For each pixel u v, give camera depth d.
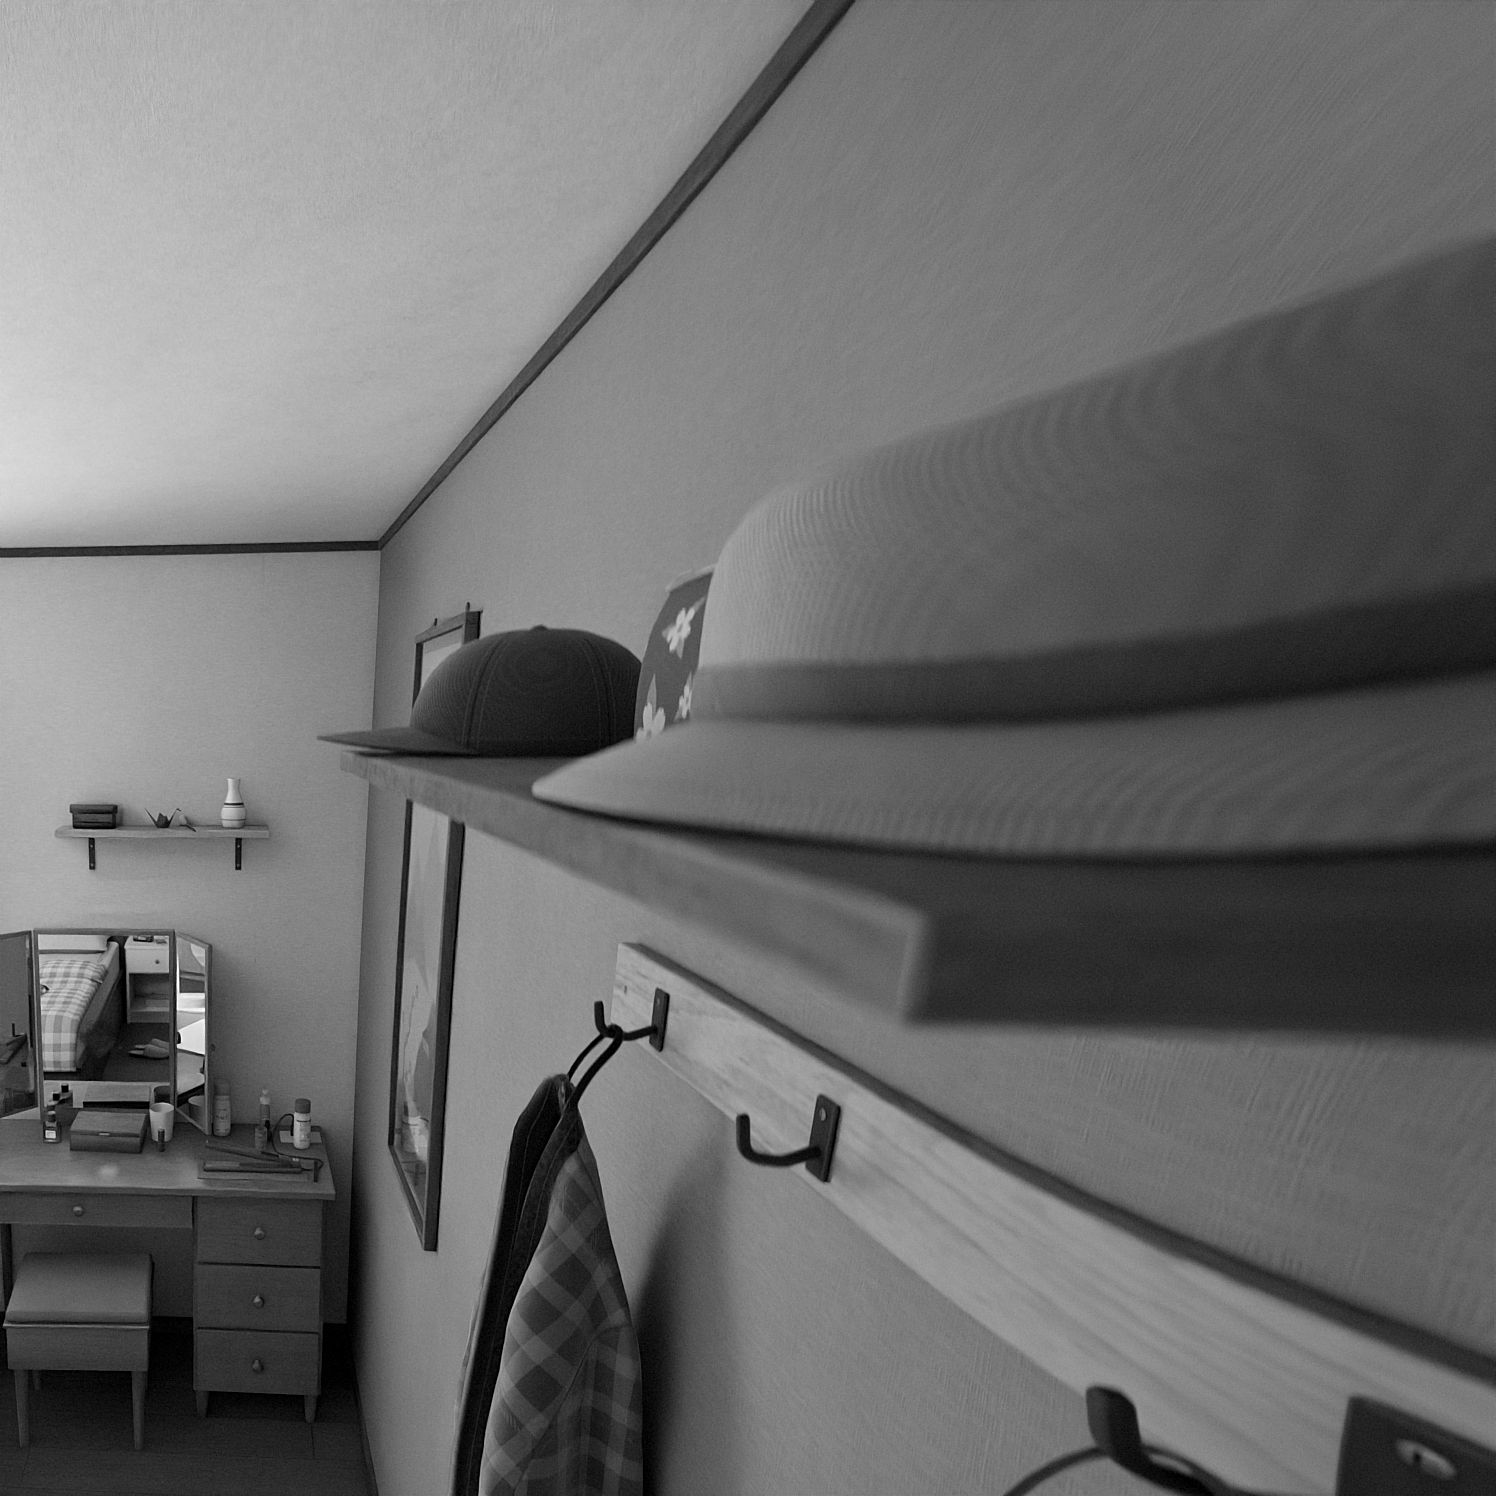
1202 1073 0.406
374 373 1.314
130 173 0.814
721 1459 0.759
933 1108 0.533
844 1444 0.607
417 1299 2.003
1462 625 0.227
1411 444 0.223
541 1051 1.224
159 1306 3.209
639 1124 0.933
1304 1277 0.391
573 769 0.332
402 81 0.708
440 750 0.756
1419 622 0.227
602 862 0.292
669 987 0.831
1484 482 0.224
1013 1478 0.492
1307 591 0.228
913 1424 0.548
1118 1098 0.432
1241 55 0.472
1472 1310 0.368
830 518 0.266
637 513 0.940
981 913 0.155
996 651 0.241
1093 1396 0.365
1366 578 0.227
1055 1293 0.441
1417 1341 0.369
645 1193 0.917
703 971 0.809
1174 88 0.488
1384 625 0.227
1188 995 0.154
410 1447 2.064
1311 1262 0.389
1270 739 0.220
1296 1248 0.391
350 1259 3.074
